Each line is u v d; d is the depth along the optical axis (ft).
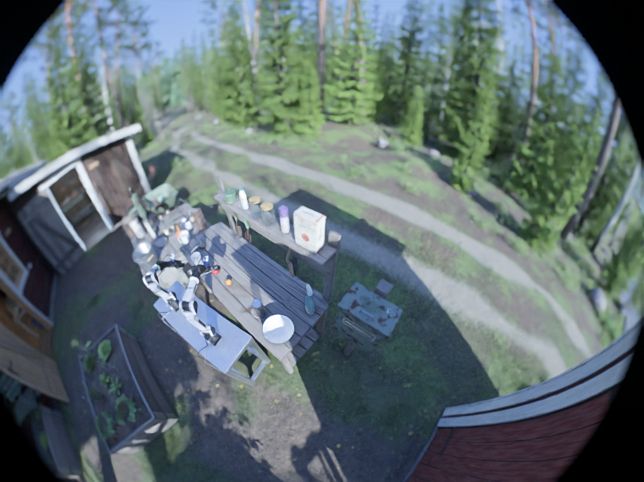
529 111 12.079
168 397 4.443
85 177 7.745
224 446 3.612
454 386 4.563
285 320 4.137
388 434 3.913
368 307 3.006
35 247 5.201
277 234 3.598
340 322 3.525
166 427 3.546
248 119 29.525
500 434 1.484
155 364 5.216
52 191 8.692
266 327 4.004
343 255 9.174
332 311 7.152
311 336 5.802
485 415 2.288
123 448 2.053
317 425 4.326
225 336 3.961
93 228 11.510
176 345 5.917
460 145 20.167
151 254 5.942
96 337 5.289
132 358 4.419
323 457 3.560
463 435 2.459
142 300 7.135
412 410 4.363
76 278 7.499
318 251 3.291
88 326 5.535
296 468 3.292
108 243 9.992
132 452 2.360
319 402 4.872
